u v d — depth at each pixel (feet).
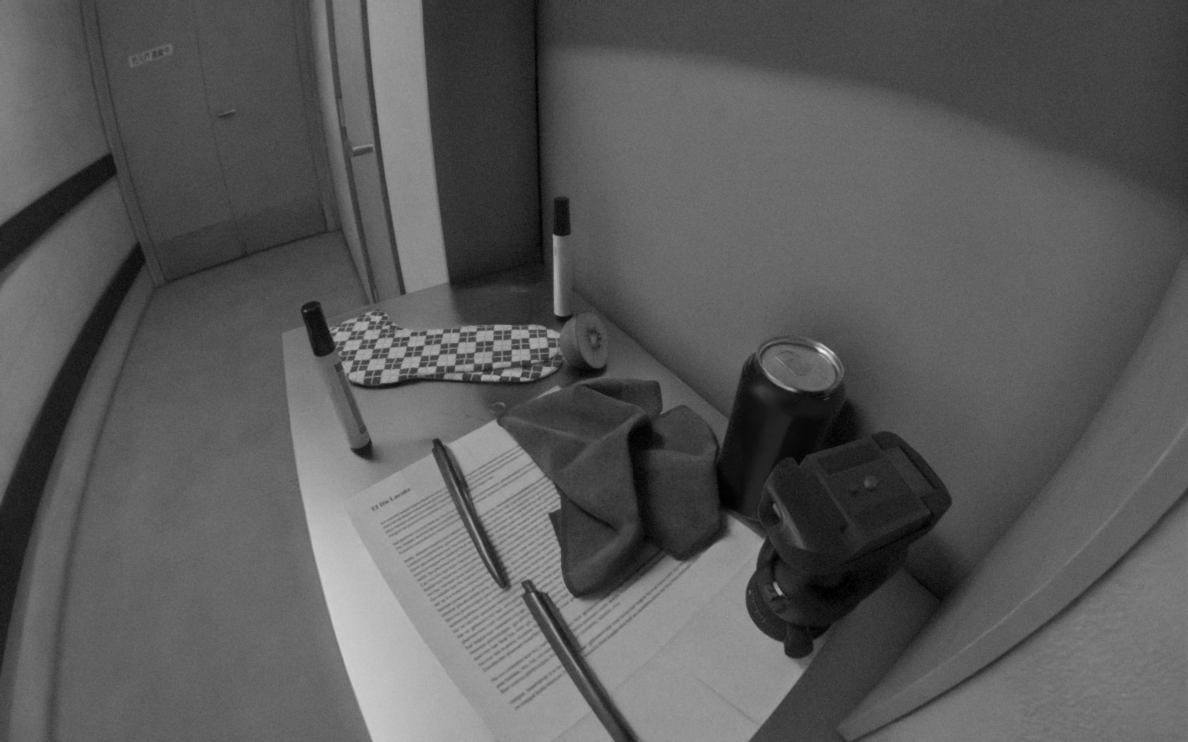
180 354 6.298
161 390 5.552
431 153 1.649
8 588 1.962
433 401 1.370
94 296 5.365
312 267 8.756
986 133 0.570
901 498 0.615
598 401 1.218
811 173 0.900
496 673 0.751
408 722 0.654
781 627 0.790
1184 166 0.313
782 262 1.043
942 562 0.828
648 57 1.179
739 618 0.844
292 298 7.754
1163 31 0.273
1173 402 0.224
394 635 0.796
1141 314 0.419
